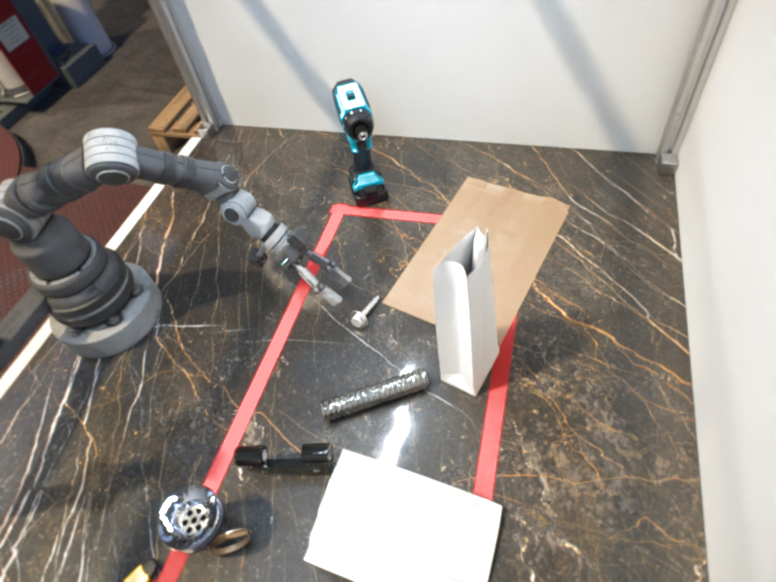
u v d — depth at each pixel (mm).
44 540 677
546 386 723
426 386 729
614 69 889
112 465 731
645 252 846
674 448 650
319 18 967
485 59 939
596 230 889
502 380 737
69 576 645
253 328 850
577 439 672
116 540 665
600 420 683
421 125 1088
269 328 846
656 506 611
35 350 883
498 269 855
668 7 795
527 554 597
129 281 843
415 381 722
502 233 906
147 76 3095
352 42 986
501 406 713
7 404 818
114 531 673
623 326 766
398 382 722
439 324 645
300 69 1064
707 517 587
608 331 764
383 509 612
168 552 648
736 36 721
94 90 3069
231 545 644
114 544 662
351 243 943
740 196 625
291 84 1099
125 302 841
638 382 710
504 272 850
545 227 905
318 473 678
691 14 794
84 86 3117
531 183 982
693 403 682
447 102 1029
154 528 669
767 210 547
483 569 584
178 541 586
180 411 771
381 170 1062
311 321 844
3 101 2922
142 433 756
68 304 777
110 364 841
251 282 914
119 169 615
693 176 830
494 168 1022
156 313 883
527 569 588
